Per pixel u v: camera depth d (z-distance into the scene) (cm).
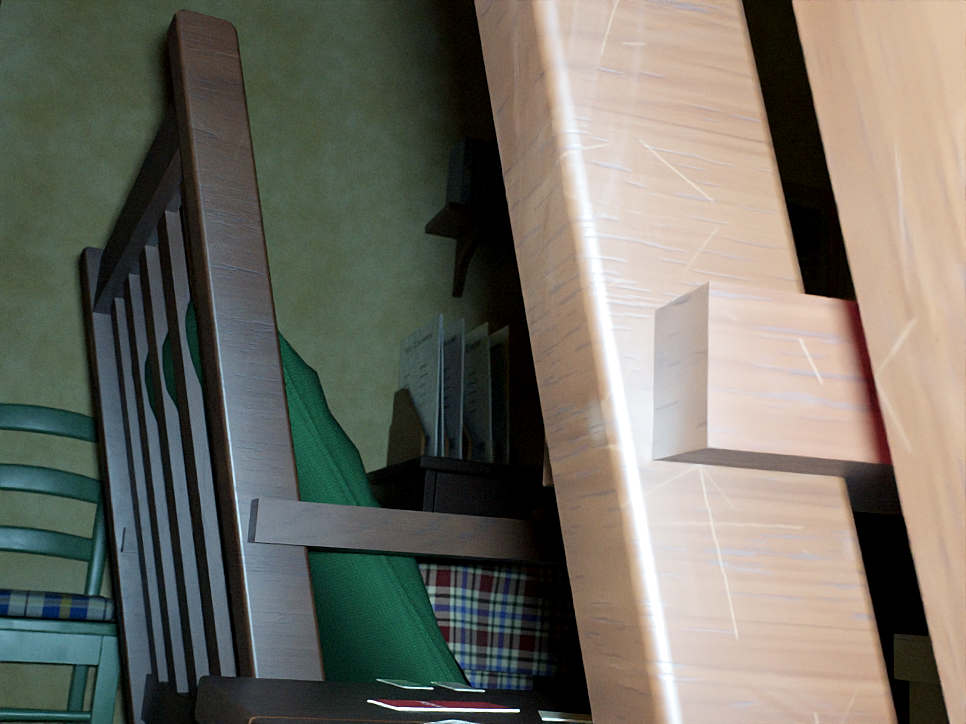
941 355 14.1
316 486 84.6
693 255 20.6
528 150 21.9
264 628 70.4
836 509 20.4
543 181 21.3
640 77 20.9
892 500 24.3
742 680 19.2
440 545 74.4
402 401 256.4
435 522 74.5
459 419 236.8
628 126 20.7
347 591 86.4
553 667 143.2
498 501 226.5
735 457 18.6
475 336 249.3
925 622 95.3
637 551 19.3
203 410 90.8
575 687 149.0
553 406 22.1
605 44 20.9
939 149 13.7
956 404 13.9
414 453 240.8
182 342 91.0
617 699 20.5
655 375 19.8
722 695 19.1
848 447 18.3
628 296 20.0
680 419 18.6
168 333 100.1
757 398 18.0
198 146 73.7
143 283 104.7
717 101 21.4
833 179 15.8
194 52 74.7
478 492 225.3
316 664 71.5
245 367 72.7
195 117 74.0
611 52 20.9
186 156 75.0
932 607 14.8
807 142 331.0
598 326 19.8
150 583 118.9
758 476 20.1
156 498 109.7
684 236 20.6
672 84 21.1
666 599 19.1
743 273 20.8
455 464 222.5
